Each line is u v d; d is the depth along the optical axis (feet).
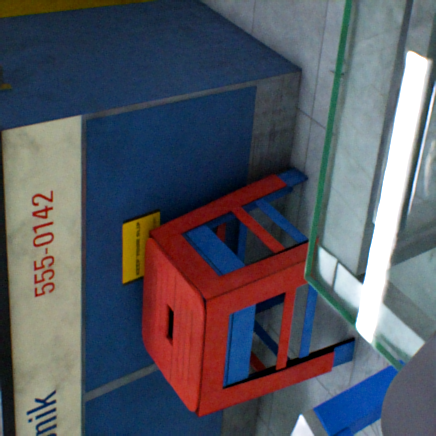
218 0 7.252
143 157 5.650
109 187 5.561
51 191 5.256
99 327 6.045
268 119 6.329
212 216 5.956
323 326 6.707
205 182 6.153
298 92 6.444
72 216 5.454
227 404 5.699
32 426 6.010
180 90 5.671
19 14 7.321
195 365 5.388
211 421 7.483
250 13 6.845
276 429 7.679
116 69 5.847
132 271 6.029
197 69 6.049
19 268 5.343
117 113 5.342
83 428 6.374
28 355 5.702
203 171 6.091
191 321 5.319
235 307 5.329
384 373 2.216
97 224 5.626
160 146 5.711
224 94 5.910
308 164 6.497
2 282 5.170
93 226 5.609
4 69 5.588
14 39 6.089
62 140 5.154
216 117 5.951
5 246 5.072
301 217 6.711
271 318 7.407
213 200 6.291
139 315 6.275
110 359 6.264
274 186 6.359
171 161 5.838
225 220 6.281
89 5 7.705
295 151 6.623
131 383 6.538
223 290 5.228
